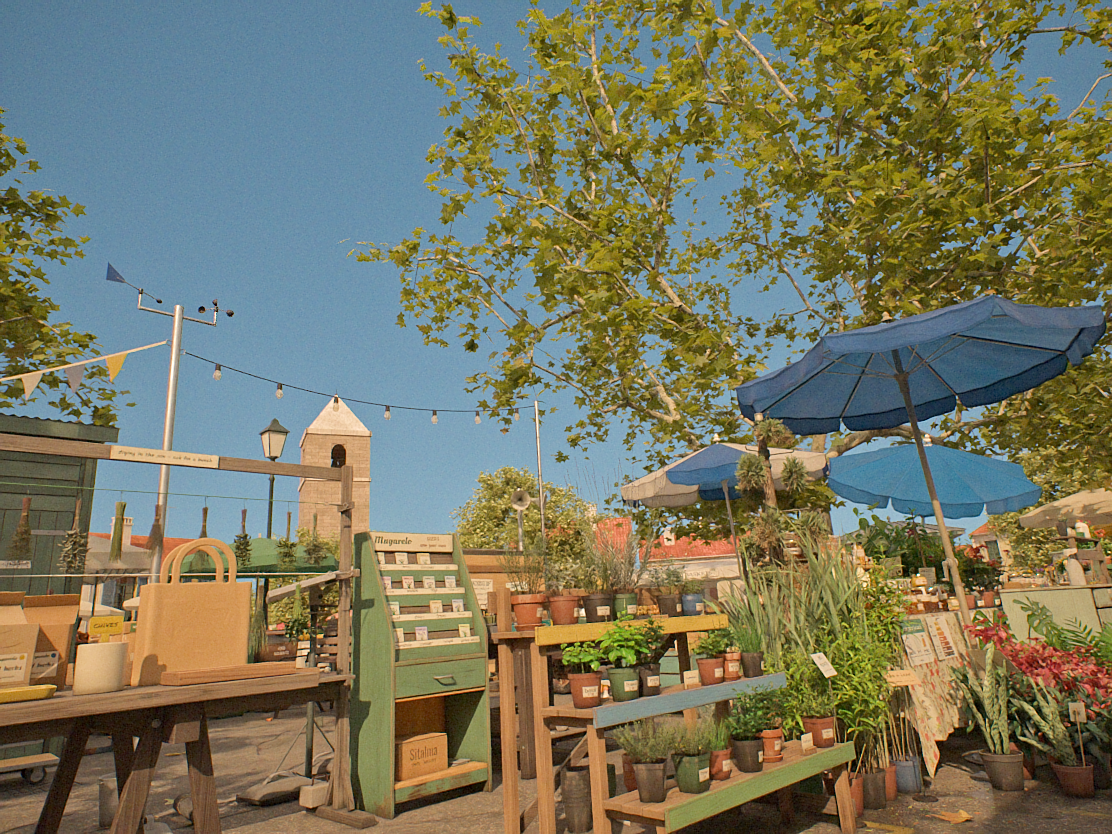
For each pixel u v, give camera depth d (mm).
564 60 8403
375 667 3627
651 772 2146
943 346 4235
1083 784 3044
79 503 2907
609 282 8938
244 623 1617
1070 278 9078
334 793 3450
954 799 3112
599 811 2222
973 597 4520
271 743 6068
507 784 2525
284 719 7787
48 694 1255
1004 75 14277
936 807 3009
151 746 1344
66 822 3800
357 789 3579
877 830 2751
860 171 9338
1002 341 4440
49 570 5979
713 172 7592
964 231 8021
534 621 2596
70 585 6035
